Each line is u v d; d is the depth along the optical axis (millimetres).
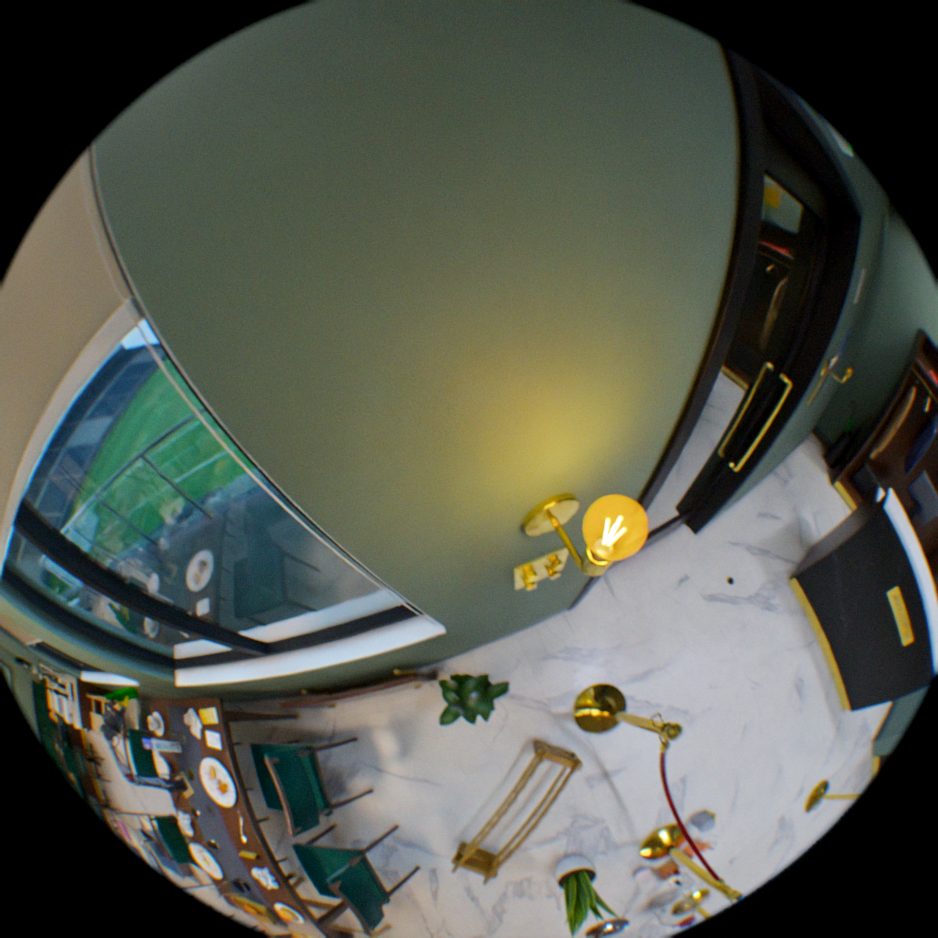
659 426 451
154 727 607
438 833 876
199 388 169
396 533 406
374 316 193
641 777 934
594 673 1412
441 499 384
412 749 1258
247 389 190
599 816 827
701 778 787
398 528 399
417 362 234
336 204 124
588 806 892
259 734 1267
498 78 72
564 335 260
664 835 574
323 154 94
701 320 295
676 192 156
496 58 55
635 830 687
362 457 287
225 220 98
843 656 682
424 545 457
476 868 587
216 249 109
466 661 1575
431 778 1133
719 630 1357
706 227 188
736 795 574
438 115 93
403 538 422
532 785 1049
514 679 1472
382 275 172
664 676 1295
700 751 916
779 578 1403
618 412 380
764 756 674
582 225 179
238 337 160
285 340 178
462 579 623
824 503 1583
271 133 67
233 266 124
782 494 1780
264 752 886
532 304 226
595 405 352
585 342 274
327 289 165
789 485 1807
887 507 496
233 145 60
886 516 502
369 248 155
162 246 84
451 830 890
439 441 309
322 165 100
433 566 525
